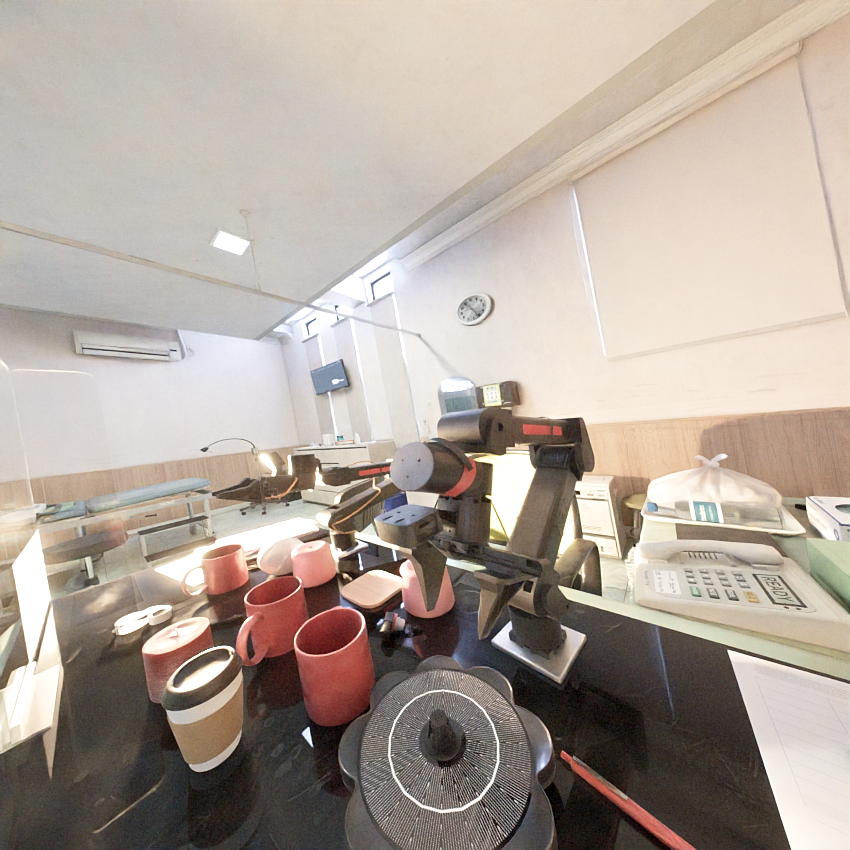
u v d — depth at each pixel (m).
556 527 0.393
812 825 0.196
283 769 0.266
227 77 1.082
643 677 0.318
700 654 0.339
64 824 0.242
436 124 1.330
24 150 1.259
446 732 0.239
